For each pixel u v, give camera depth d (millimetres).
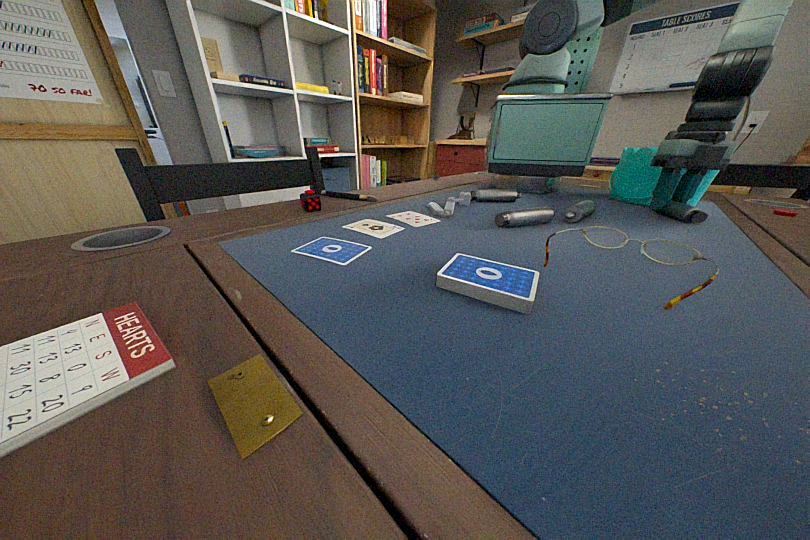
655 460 117
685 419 135
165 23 1268
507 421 132
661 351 179
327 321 202
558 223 457
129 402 138
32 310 209
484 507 101
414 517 98
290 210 508
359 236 380
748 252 348
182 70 1361
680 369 165
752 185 887
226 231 389
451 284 243
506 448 121
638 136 1801
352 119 1816
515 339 187
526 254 329
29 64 1112
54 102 1187
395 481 108
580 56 706
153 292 236
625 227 442
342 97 1698
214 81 1209
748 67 402
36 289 237
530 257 321
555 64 605
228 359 166
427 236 384
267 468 112
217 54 1324
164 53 1296
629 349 180
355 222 442
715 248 359
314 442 122
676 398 146
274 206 535
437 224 440
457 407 139
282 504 101
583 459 117
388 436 124
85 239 347
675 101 1640
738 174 880
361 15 1621
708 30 1471
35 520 96
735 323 208
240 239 361
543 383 153
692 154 466
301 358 168
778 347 184
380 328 196
